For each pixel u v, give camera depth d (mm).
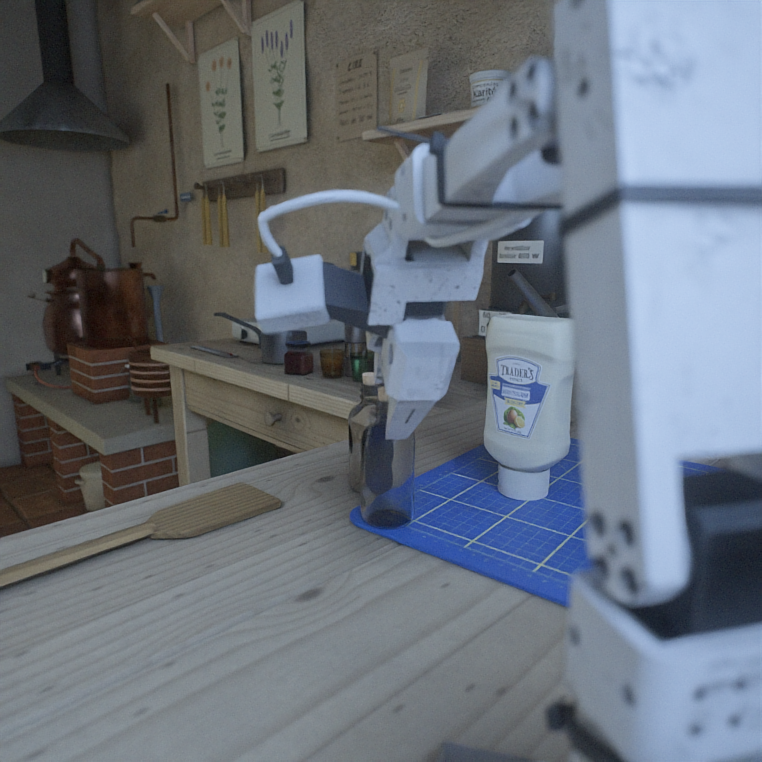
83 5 2913
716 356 123
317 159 1903
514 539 410
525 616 329
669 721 120
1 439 2967
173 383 1651
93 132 2497
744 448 124
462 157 197
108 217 3151
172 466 2158
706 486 133
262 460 2019
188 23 2283
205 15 2226
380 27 1613
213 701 267
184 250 2662
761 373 126
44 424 2964
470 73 1439
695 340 122
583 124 131
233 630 317
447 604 340
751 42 128
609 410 127
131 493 2066
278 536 422
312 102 1886
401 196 264
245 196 2182
